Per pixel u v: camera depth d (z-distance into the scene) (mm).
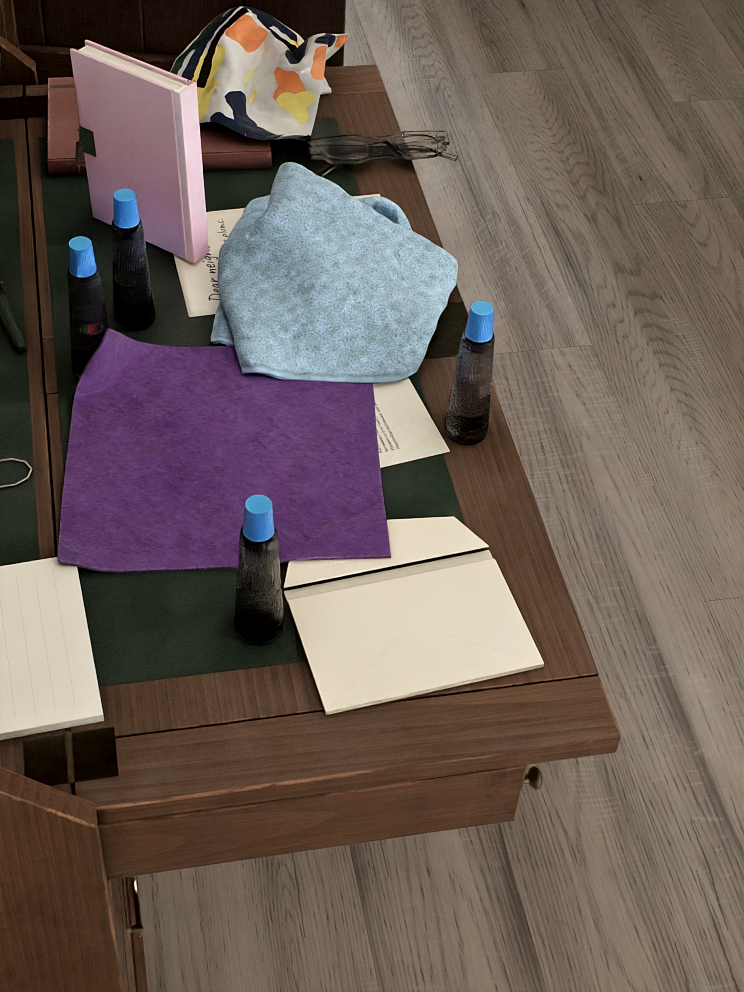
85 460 1214
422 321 1306
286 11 2479
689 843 1882
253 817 1043
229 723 1053
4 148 1508
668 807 1916
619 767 1954
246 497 1194
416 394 1288
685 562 2201
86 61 1309
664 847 1876
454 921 1796
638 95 3056
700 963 1773
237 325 1304
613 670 2061
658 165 2889
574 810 1907
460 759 1041
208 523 1174
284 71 1504
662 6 3307
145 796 1008
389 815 1076
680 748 1978
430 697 1076
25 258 1391
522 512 1201
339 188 1358
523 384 2448
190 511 1181
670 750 1975
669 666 2069
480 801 1085
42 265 1385
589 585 2162
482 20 3232
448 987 1739
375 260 1333
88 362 1257
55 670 1065
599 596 2149
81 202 1452
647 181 2852
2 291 1338
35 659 1070
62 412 1254
